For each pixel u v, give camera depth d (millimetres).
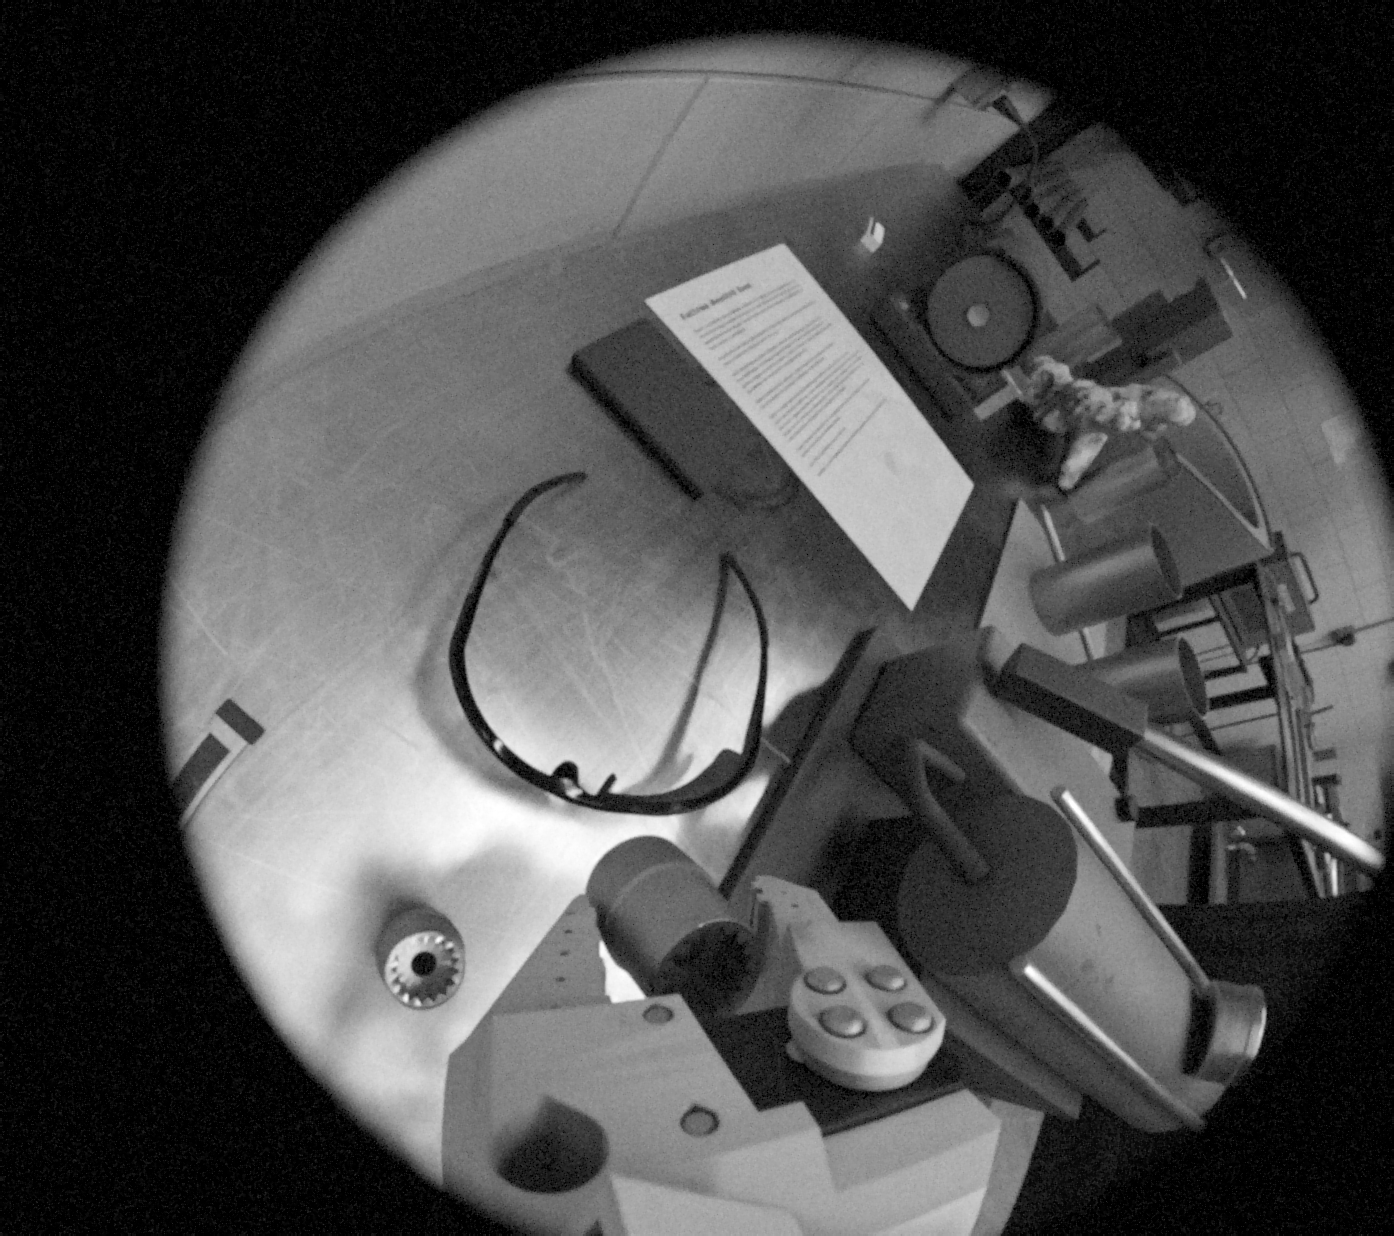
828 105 431
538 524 270
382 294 247
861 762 342
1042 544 617
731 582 335
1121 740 269
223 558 182
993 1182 334
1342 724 3015
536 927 222
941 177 843
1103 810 343
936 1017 73
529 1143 53
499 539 221
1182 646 473
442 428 251
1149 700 448
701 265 397
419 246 240
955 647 327
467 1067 60
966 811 252
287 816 179
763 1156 52
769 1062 71
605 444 306
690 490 334
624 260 351
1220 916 1163
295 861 177
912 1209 52
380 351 239
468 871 213
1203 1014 236
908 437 506
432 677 223
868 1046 66
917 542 468
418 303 278
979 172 1289
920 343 526
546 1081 58
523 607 255
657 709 283
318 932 175
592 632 273
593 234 362
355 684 205
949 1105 66
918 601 447
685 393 339
